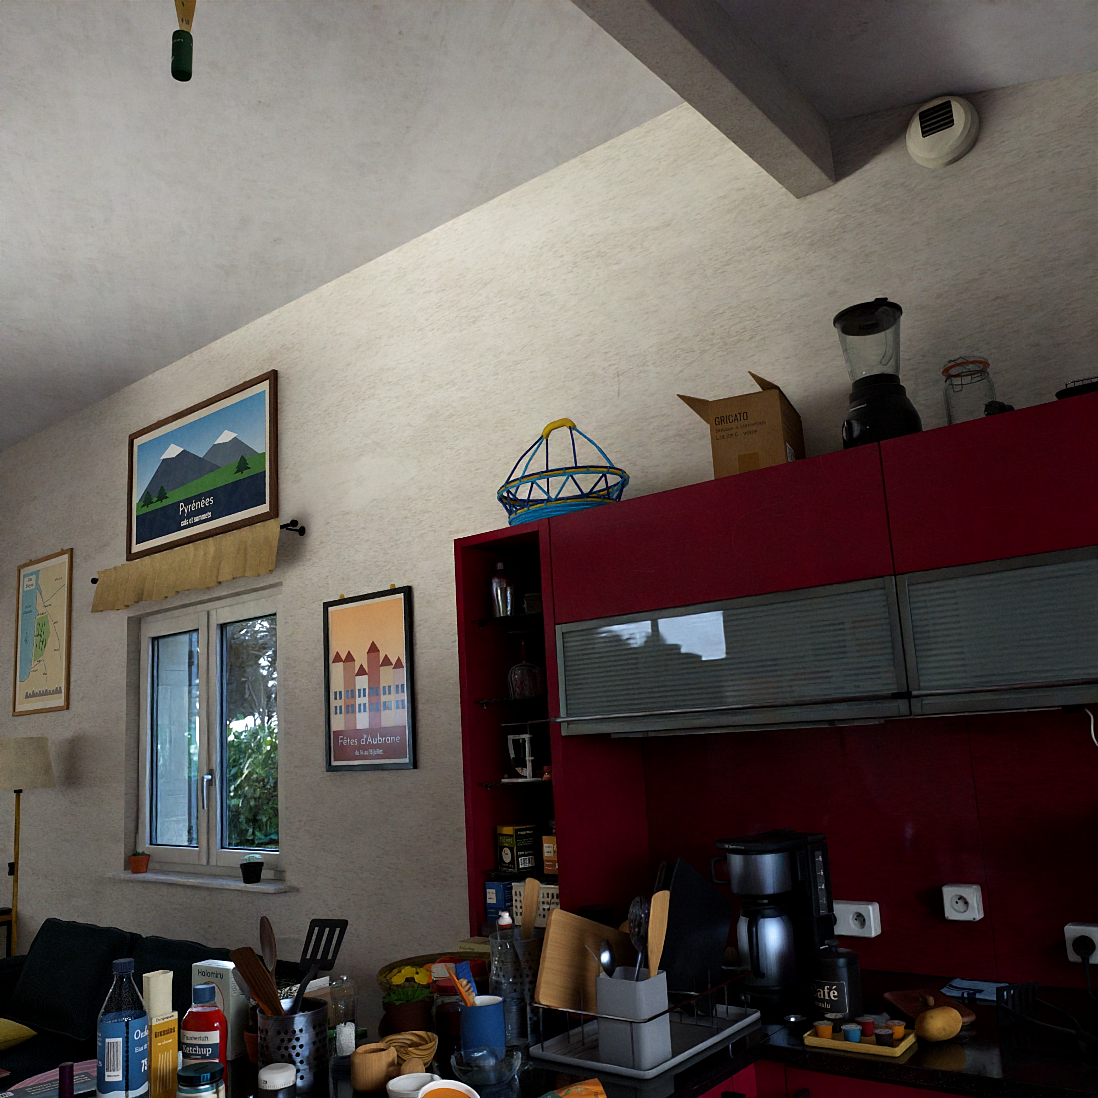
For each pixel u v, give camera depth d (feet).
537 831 9.289
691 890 6.518
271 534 12.508
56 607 16.603
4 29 7.959
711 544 7.427
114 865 14.636
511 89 9.145
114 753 14.960
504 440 10.517
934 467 6.434
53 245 11.402
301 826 11.977
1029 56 7.124
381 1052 5.534
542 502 8.725
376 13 8.074
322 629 12.109
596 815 8.337
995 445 6.205
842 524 6.792
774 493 7.142
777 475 7.142
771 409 7.471
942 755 7.343
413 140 9.841
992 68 7.347
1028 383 7.248
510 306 10.668
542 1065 5.789
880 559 6.599
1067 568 6.487
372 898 11.065
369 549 11.710
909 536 6.491
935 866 7.288
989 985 6.822
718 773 8.498
